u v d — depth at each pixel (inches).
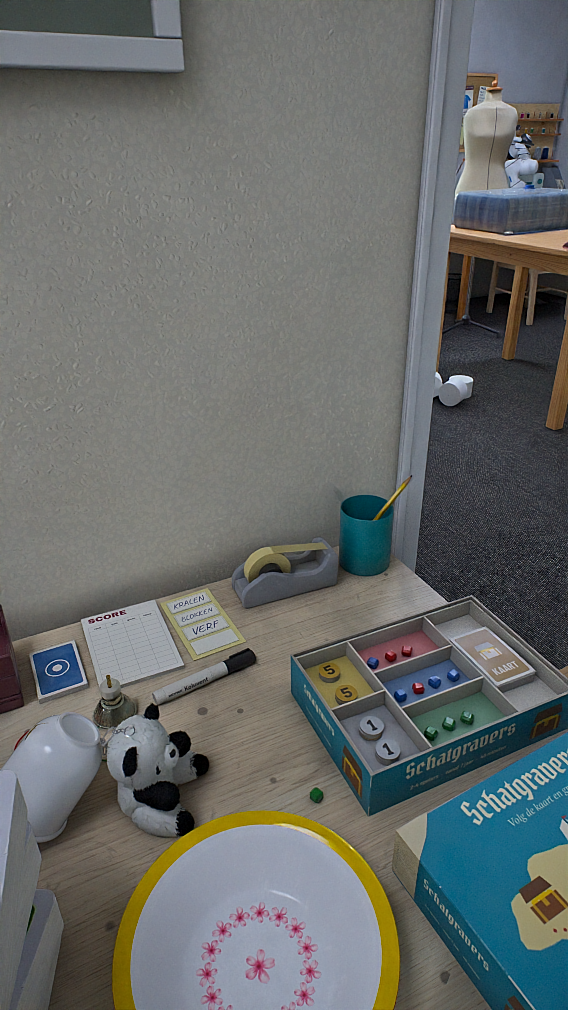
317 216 32.96
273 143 30.46
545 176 225.88
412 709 27.60
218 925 21.79
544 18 203.89
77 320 29.96
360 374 38.38
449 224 36.10
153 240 29.93
